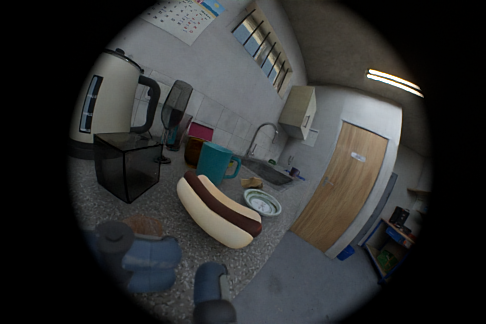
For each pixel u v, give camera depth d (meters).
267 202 0.232
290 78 0.921
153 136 0.337
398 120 0.430
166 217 0.090
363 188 0.783
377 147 0.689
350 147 0.948
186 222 0.101
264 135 1.015
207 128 0.496
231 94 0.560
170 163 0.218
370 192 0.709
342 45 0.415
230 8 0.189
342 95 0.980
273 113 0.978
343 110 0.993
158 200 0.105
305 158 1.343
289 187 0.484
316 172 1.221
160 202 0.104
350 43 0.333
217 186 0.229
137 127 0.158
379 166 0.662
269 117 0.958
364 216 0.695
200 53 0.303
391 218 0.696
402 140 0.670
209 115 0.522
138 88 0.202
